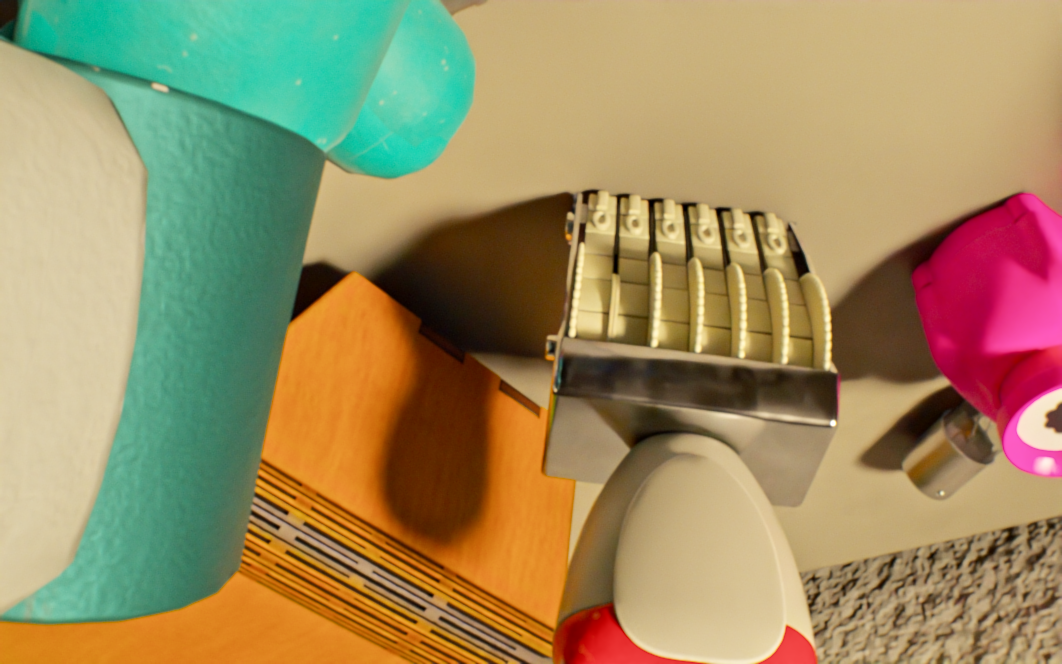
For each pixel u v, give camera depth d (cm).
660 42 15.6
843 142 16.5
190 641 17.1
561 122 17.0
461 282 20.0
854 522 24.4
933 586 26.5
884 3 14.6
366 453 16.4
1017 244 16.0
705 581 10.9
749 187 17.5
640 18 15.4
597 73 16.2
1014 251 15.9
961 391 16.6
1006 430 15.2
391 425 17.2
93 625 17.2
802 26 15.1
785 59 15.6
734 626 10.5
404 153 9.6
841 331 19.7
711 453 13.0
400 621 15.9
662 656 10.3
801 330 14.4
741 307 13.9
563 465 14.4
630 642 10.5
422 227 19.1
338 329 17.5
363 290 18.5
